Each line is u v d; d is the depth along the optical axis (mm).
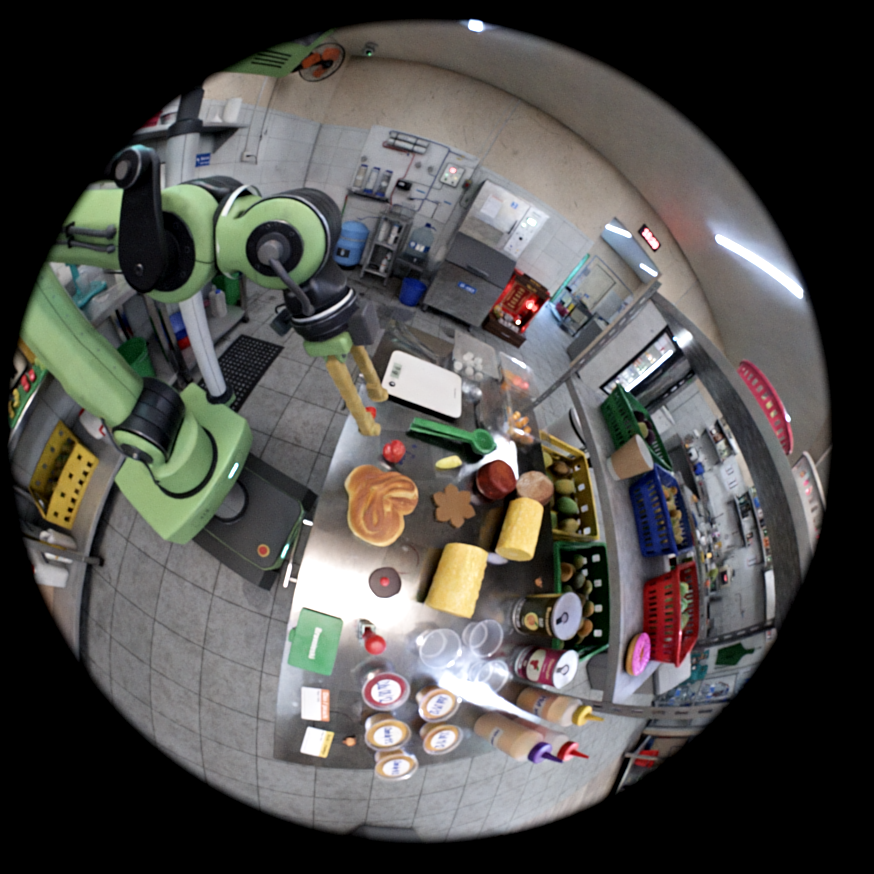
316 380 1488
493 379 815
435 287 2187
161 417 256
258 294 1710
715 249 671
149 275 67
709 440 2572
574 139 887
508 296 2760
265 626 694
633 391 2837
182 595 571
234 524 708
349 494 411
